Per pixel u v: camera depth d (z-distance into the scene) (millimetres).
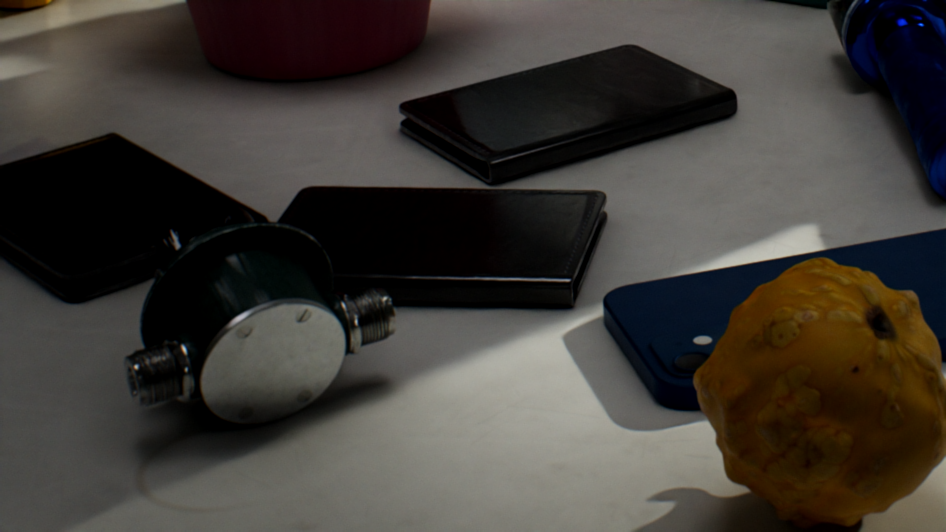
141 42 960
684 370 650
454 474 617
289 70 905
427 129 835
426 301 713
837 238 753
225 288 633
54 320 713
